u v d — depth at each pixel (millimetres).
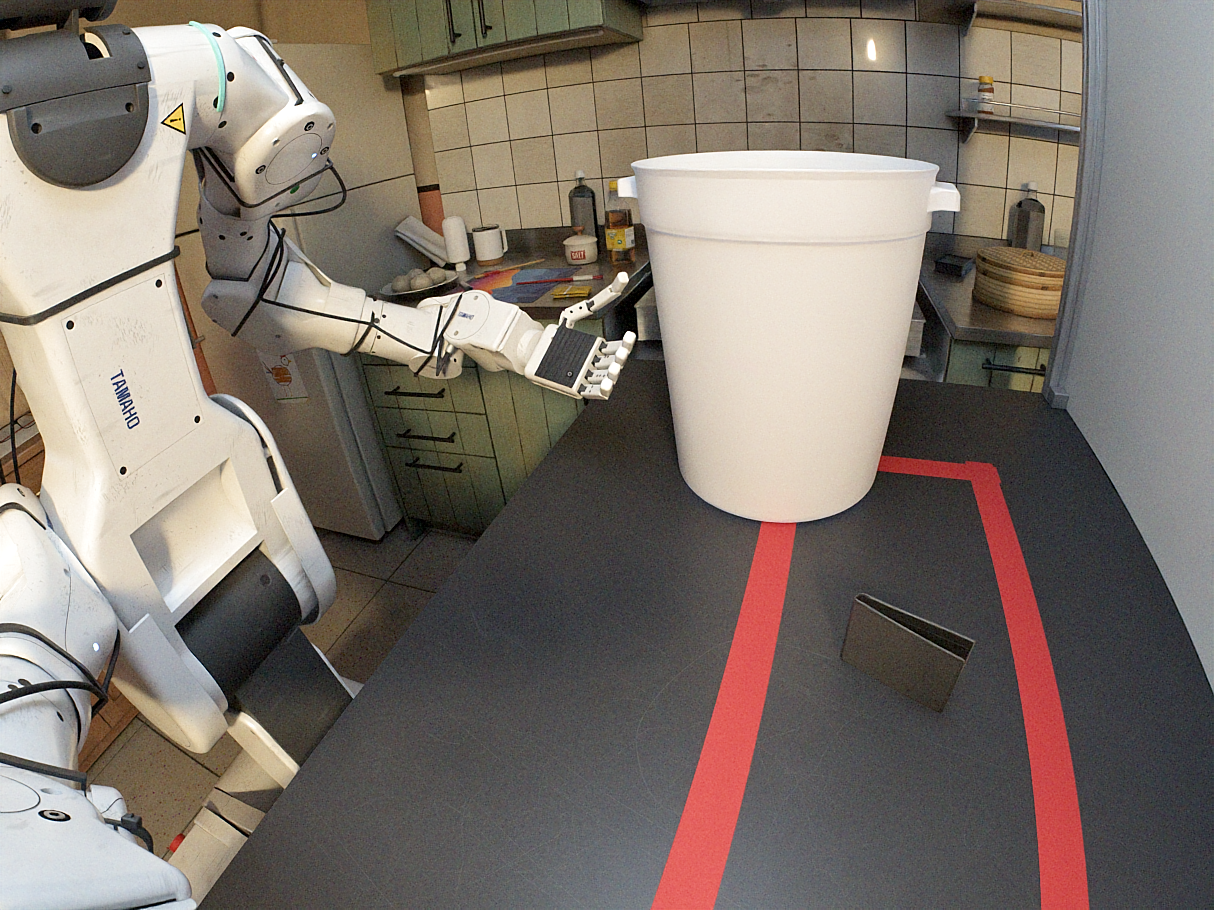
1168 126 435
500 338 720
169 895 86
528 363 744
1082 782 322
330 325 706
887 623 417
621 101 1583
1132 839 268
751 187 445
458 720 455
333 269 1584
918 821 335
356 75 1507
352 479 1781
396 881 331
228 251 557
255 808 707
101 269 280
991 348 1071
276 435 1810
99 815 108
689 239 509
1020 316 1091
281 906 305
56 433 303
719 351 552
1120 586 478
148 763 1158
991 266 1114
